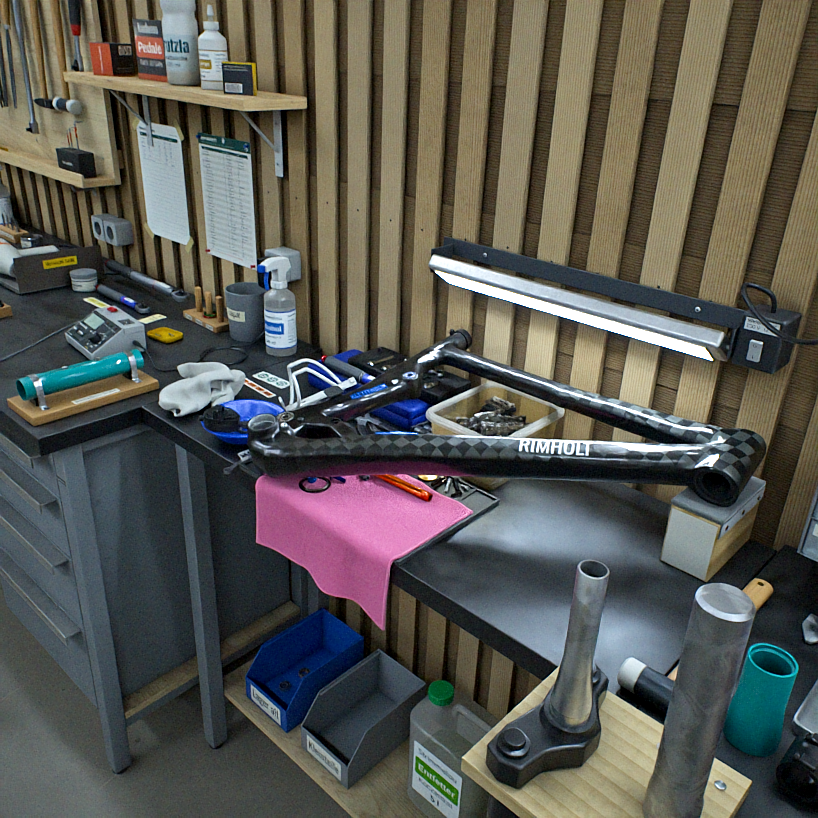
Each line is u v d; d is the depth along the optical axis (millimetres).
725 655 619
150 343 1793
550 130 1258
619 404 1198
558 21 1191
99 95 2089
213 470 1779
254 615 2046
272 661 1851
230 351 1768
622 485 1300
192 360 1712
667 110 1121
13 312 1943
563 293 1222
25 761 1853
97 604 1615
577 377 1340
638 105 1129
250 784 1813
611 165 1183
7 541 1873
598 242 1236
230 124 1829
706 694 638
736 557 1130
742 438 1081
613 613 1009
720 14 1021
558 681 763
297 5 1540
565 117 1213
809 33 973
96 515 1591
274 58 1639
